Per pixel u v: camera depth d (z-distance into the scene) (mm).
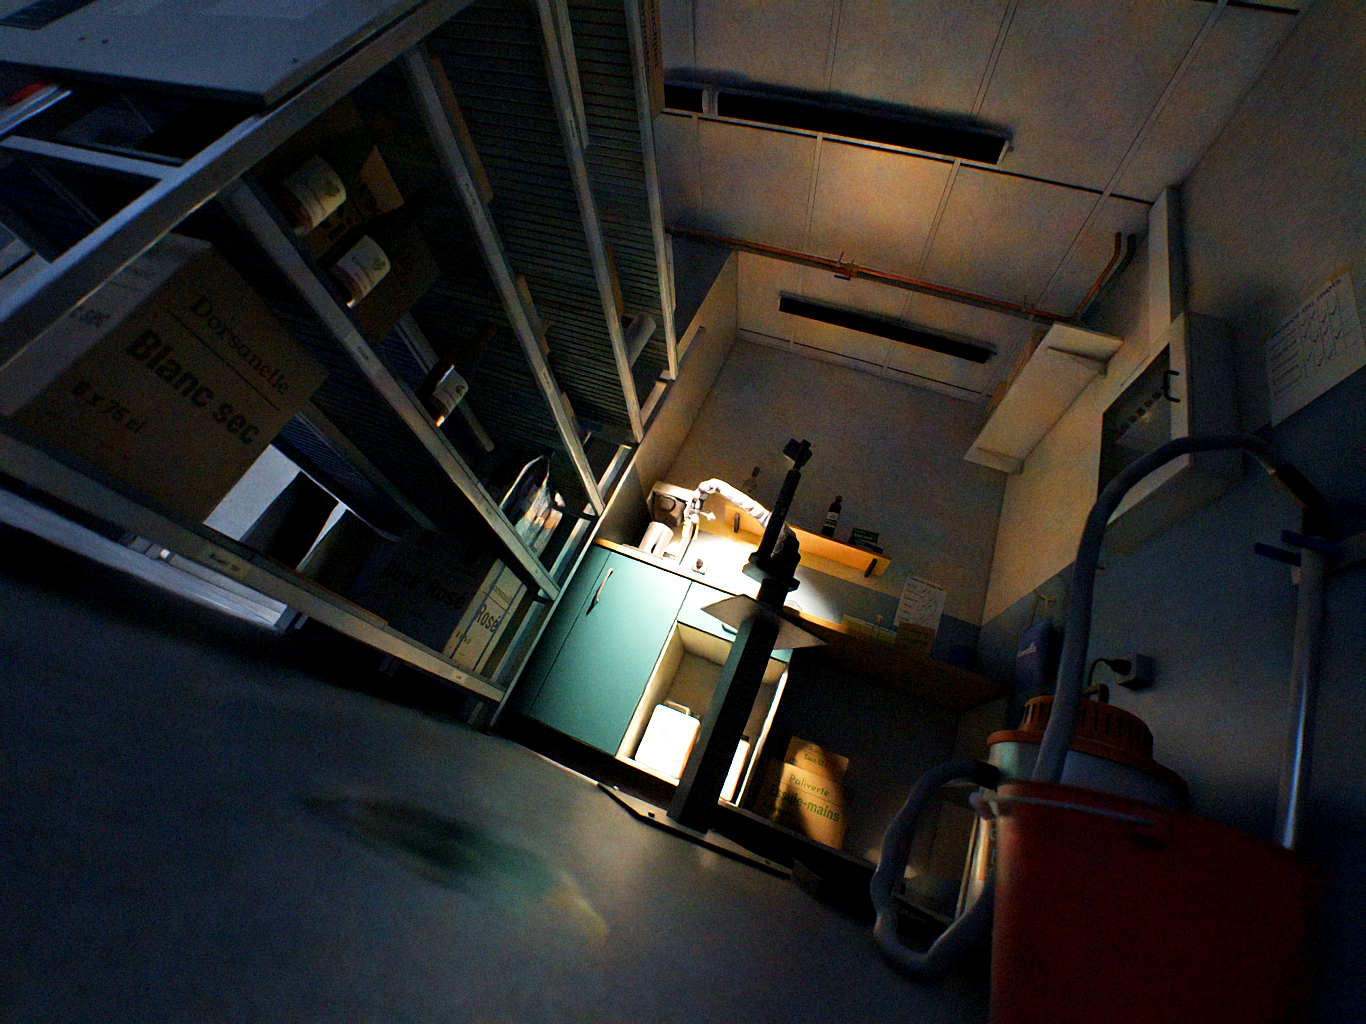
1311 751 743
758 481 2984
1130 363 1888
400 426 1150
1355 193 1079
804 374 3320
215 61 661
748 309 3249
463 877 387
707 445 3109
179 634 806
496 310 1275
